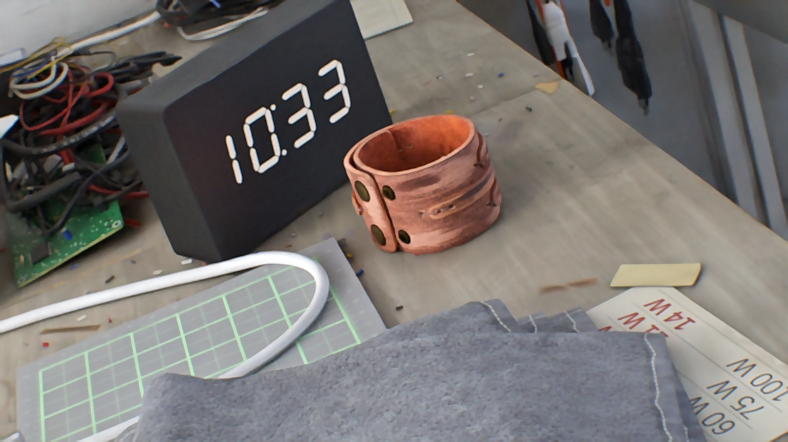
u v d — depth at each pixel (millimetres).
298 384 536
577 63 1386
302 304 674
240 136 741
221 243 738
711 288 576
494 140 784
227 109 733
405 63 949
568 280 620
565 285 616
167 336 690
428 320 568
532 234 670
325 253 716
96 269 807
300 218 775
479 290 638
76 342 726
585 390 499
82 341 716
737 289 569
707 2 1035
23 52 1124
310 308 653
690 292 579
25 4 1302
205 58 759
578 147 741
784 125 1549
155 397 541
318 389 531
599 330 566
